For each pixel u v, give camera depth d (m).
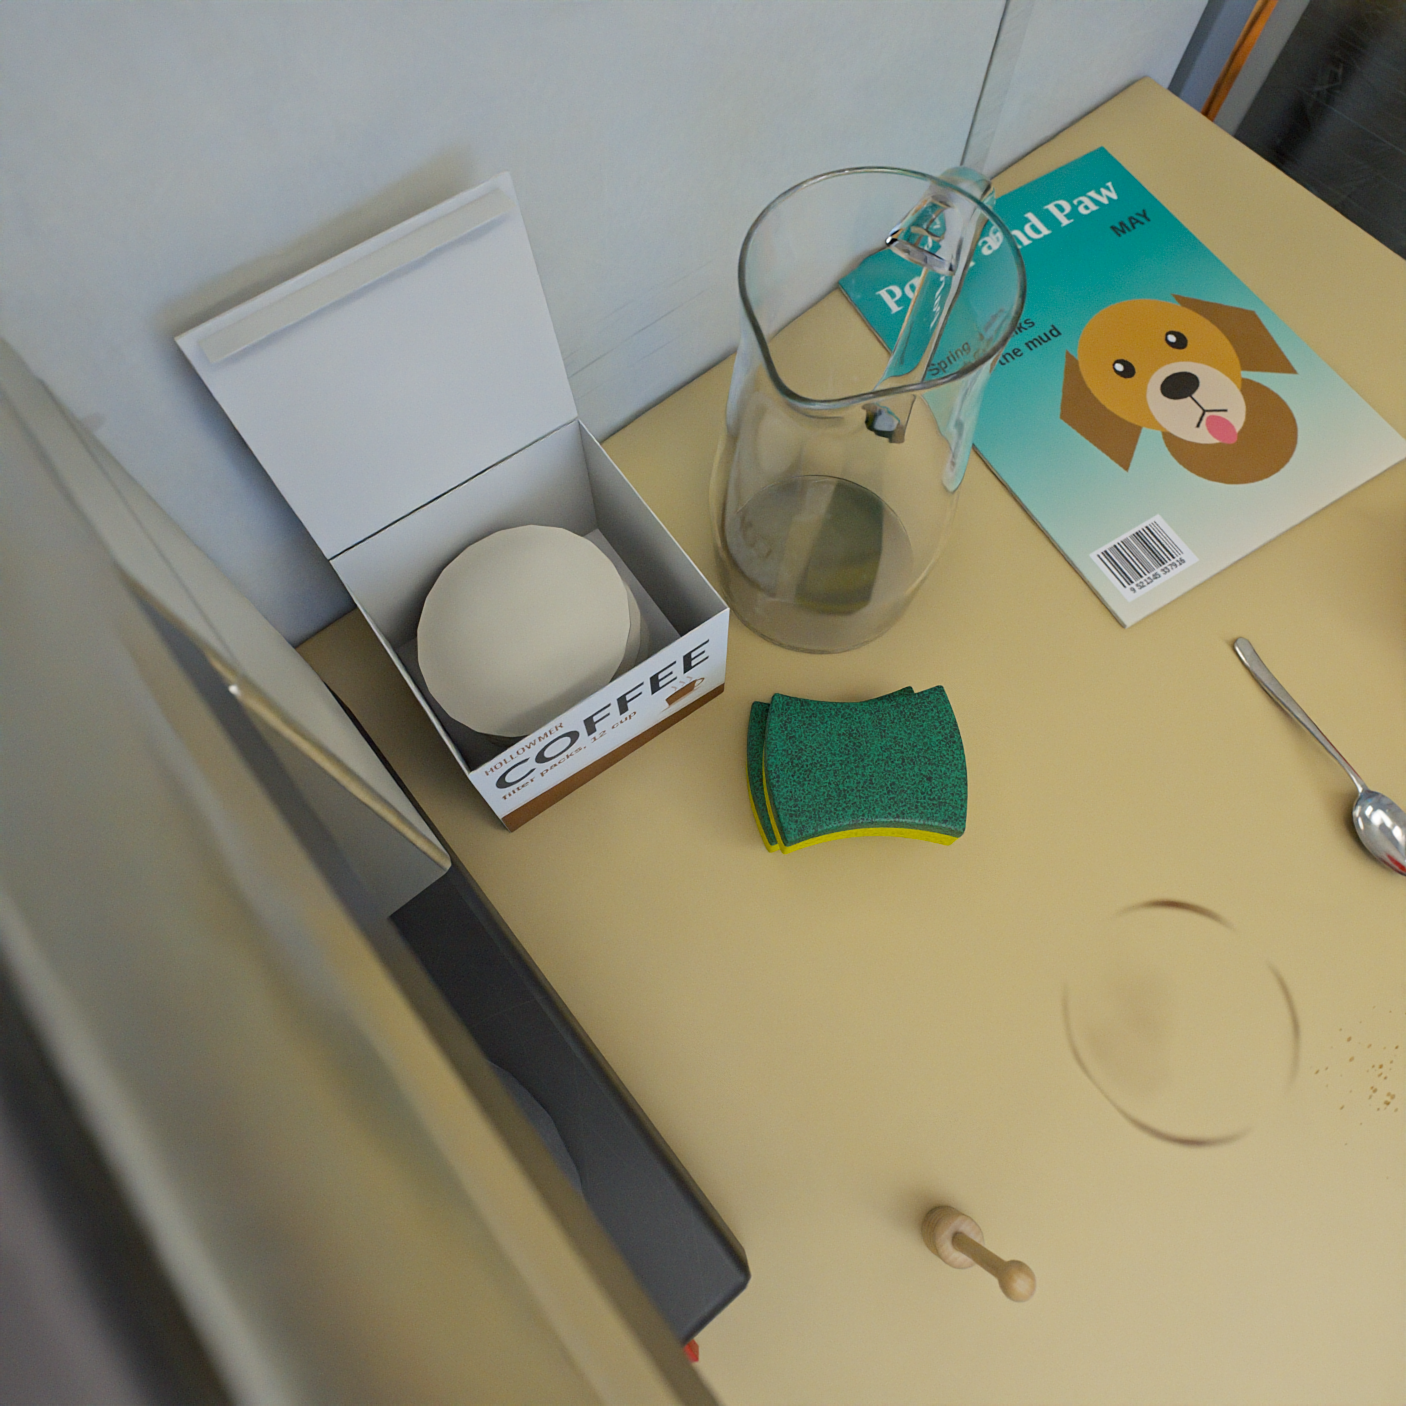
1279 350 0.589
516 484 0.474
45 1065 0.055
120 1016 0.064
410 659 0.525
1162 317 0.598
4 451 0.156
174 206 0.318
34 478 0.163
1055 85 0.620
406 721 0.514
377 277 0.342
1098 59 0.631
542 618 0.454
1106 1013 0.459
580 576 0.457
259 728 0.248
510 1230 0.113
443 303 0.379
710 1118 0.444
